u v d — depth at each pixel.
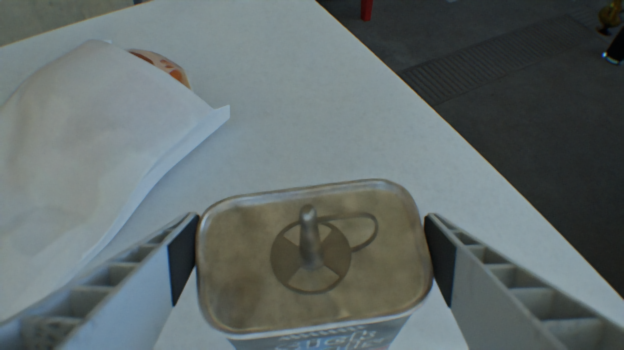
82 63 0.361
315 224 0.128
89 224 0.317
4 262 0.300
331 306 0.145
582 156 1.477
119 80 0.347
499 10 2.017
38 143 0.340
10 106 0.366
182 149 0.358
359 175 0.373
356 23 1.874
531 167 1.434
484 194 0.367
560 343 0.073
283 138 0.394
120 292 0.095
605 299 0.313
